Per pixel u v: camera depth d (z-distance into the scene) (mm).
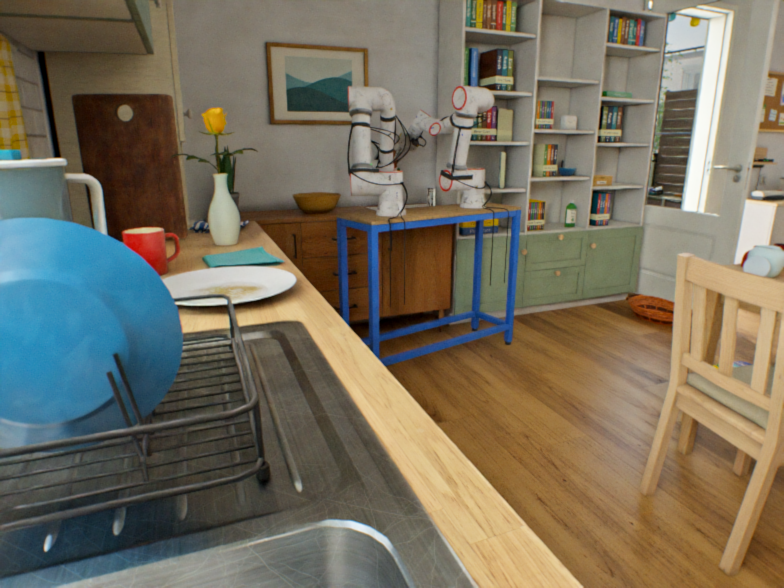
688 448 1955
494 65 3067
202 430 493
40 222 356
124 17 1102
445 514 376
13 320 351
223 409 533
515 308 3586
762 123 4434
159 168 1400
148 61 1621
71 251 363
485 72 3164
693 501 1705
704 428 2153
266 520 365
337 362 641
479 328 3354
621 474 1855
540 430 2151
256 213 2878
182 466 432
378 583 359
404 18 3031
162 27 1610
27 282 348
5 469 428
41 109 1484
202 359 658
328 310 842
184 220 1458
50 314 359
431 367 2767
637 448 2015
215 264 1107
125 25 1176
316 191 3114
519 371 2716
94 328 374
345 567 371
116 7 1020
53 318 361
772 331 1248
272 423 507
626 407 2335
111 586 316
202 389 577
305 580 369
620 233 3689
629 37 3356
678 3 3442
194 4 2605
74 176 757
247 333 733
